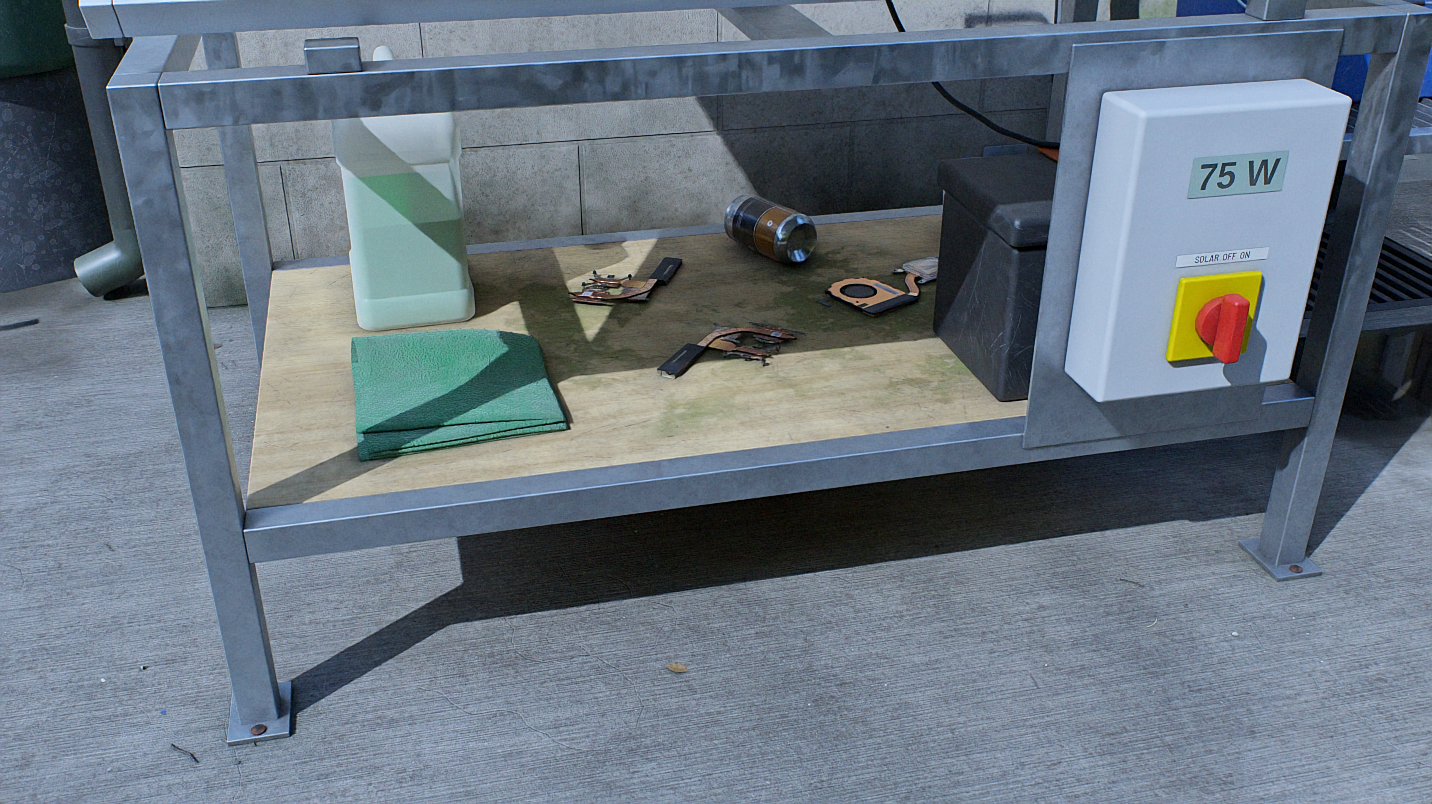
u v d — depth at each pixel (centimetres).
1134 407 131.9
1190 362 122.1
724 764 120.7
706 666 132.8
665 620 139.4
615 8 103.7
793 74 108.4
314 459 125.9
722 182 219.6
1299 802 116.7
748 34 125.4
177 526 154.8
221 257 205.5
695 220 221.5
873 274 166.1
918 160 226.3
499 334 140.8
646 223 219.7
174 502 159.4
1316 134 114.2
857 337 149.9
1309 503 144.2
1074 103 115.2
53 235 216.4
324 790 117.7
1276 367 124.8
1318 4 130.7
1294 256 119.5
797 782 118.7
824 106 217.8
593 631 137.7
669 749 122.4
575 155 211.6
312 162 202.3
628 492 122.8
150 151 99.2
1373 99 124.8
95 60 193.9
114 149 200.0
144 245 102.2
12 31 200.4
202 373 107.9
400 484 121.9
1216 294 118.3
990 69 112.3
